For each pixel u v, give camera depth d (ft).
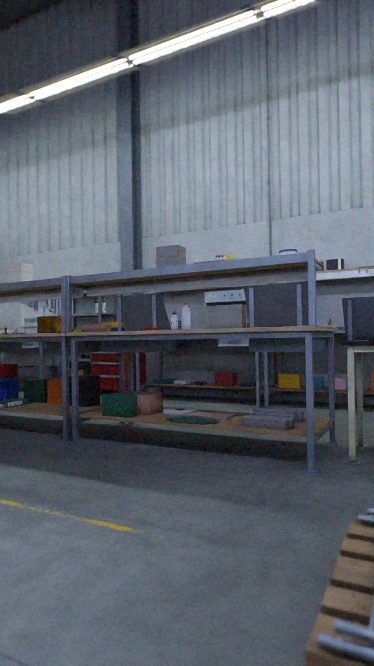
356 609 3.655
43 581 5.028
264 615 4.349
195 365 21.046
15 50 26.668
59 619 4.336
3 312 27.071
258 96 19.742
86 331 12.023
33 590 4.849
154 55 16.105
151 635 4.081
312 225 18.534
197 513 6.919
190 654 3.827
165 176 21.806
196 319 21.022
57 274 25.055
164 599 4.643
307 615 4.338
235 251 20.115
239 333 9.699
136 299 11.306
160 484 8.332
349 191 17.860
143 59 16.325
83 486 8.287
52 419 15.446
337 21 18.091
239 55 20.156
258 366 17.164
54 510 7.133
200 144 20.927
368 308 9.527
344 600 3.782
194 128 21.100
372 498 7.443
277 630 4.123
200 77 20.932
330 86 18.318
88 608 4.507
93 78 17.620
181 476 8.799
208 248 20.735
